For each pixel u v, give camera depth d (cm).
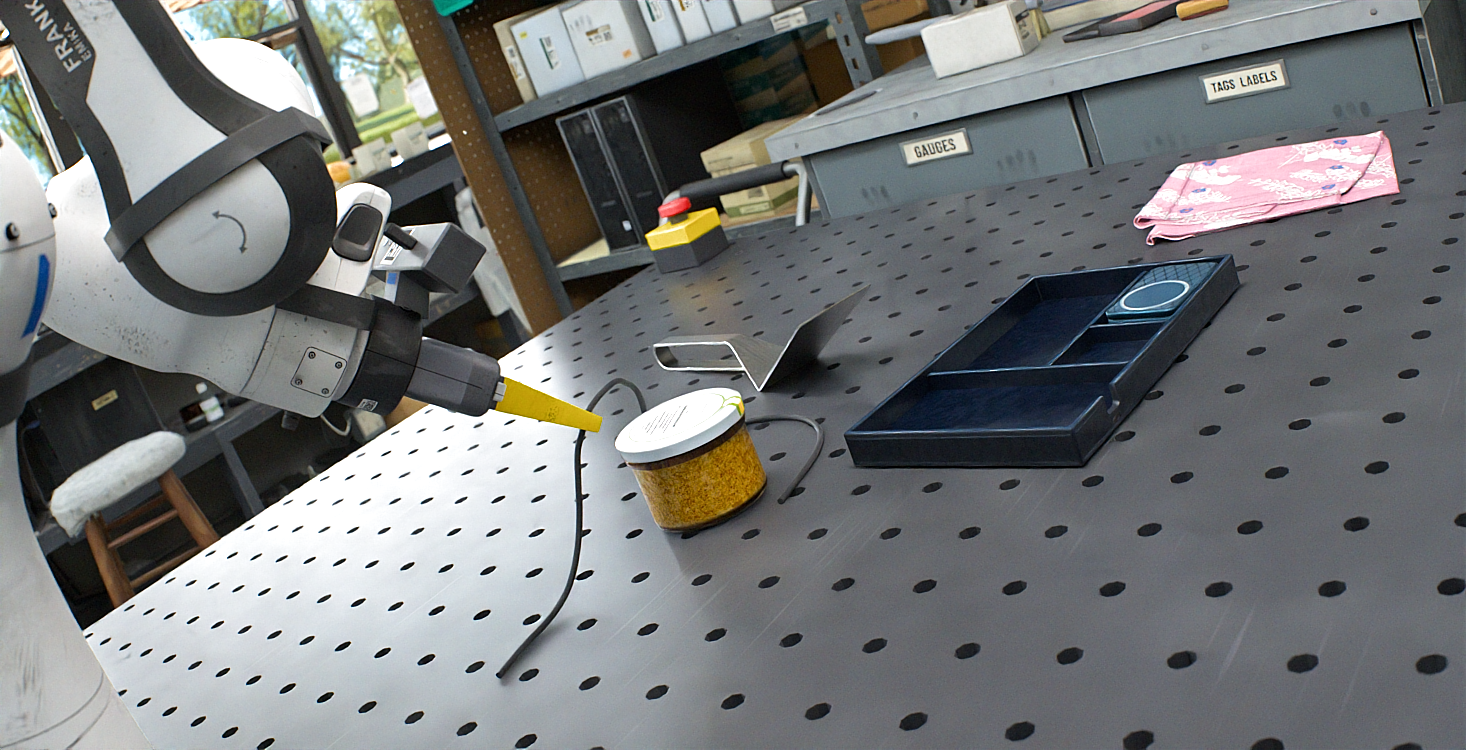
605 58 223.3
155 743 76.9
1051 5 176.4
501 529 92.1
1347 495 54.2
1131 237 102.3
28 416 344.4
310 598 93.0
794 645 61.0
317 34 835.6
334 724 70.7
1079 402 73.0
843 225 146.9
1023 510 65.3
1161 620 51.3
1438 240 77.0
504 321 462.7
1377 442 57.3
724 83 244.9
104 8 46.0
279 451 456.3
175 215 49.3
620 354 128.2
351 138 852.9
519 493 98.3
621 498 89.0
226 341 61.6
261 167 50.2
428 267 64.4
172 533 420.6
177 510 272.6
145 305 58.7
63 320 58.1
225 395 422.1
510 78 255.1
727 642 63.8
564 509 91.2
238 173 49.7
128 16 46.5
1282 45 126.6
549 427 112.7
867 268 124.2
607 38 220.7
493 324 477.6
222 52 57.9
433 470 113.6
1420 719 39.2
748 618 65.4
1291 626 47.3
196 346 61.1
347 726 69.9
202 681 84.6
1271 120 130.3
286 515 118.0
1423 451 54.8
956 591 60.1
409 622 81.5
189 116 48.6
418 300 69.2
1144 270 87.0
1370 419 59.6
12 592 42.2
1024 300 92.4
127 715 47.5
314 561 101.2
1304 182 96.6
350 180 467.0
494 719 64.7
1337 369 66.1
